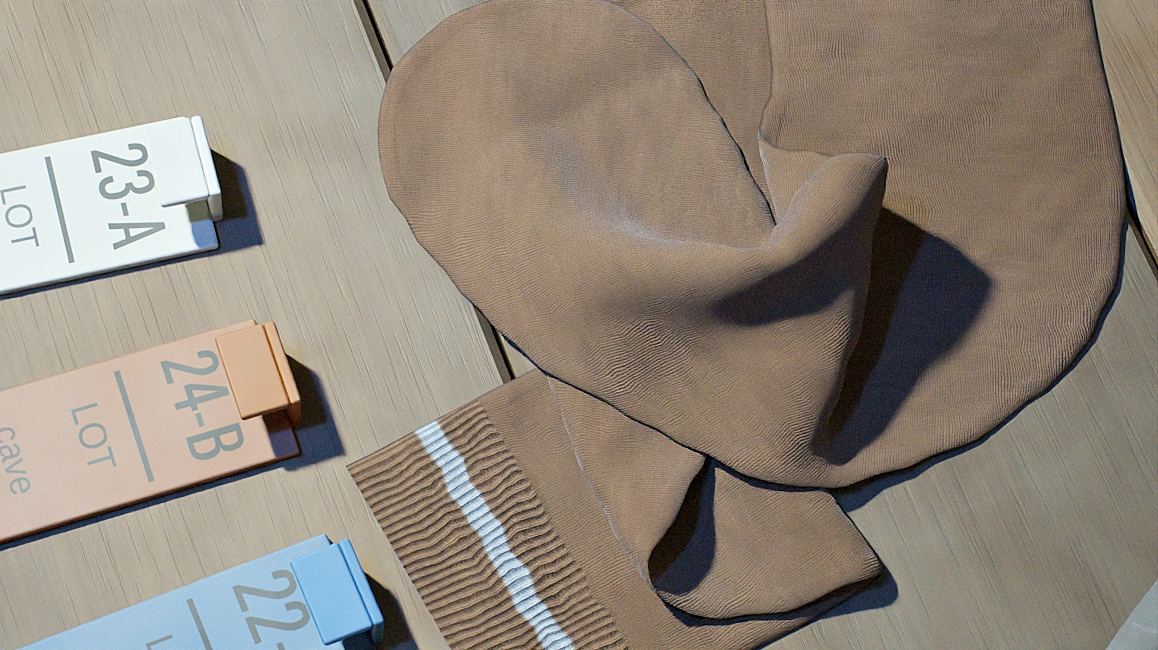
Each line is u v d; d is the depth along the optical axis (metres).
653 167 0.772
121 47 0.777
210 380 0.738
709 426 0.735
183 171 0.745
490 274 0.753
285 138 0.770
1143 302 0.774
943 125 0.785
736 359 0.739
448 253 0.758
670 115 0.779
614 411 0.737
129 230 0.753
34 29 0.777
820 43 0.792
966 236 0.774
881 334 0.760
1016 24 0.801
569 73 0.781
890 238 0.771
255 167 0.766
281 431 0.734
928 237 0.773
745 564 0.730
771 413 0.734
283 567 0.720
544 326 0.742
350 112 0.775
